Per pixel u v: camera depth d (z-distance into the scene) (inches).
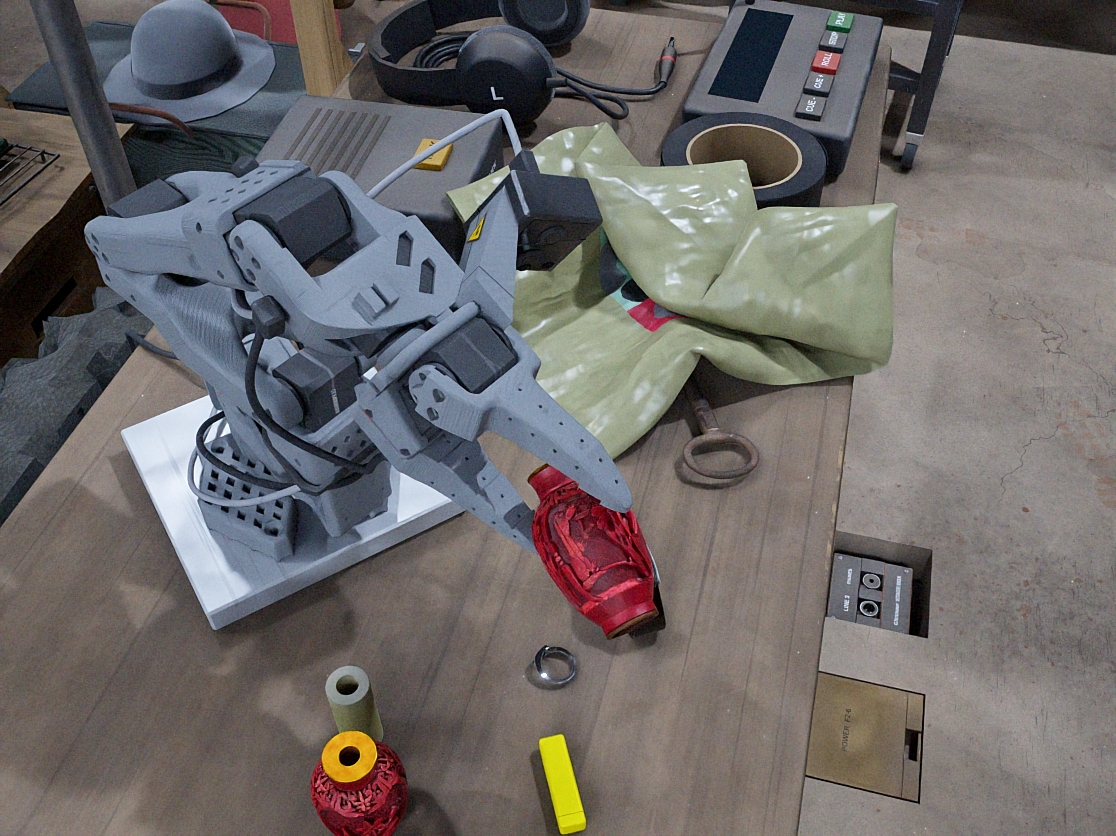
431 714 21.10
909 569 65.27
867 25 36.34
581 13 37.09
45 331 34.06
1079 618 61.25
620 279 29.48
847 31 35.94
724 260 27.98
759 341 27.29
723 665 21.78
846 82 33.85
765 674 21.64
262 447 21.82
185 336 19.58
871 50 35.24
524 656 21.95
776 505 24.53
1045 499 67.09
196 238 17.03
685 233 27.79
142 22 68.00
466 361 15.90
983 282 81.11
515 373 16.12
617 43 38.71
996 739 56.33
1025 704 57.67
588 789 20.05
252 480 21.57
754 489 24.85
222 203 16.84
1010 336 77.10
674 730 20.84
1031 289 80.55
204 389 27.12
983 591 62.53
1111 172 90.71
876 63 37.68
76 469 25.37
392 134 30.93
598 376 26.45
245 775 20.26
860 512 66.51
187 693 21.42
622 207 27.74
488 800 19.92
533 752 20.55
